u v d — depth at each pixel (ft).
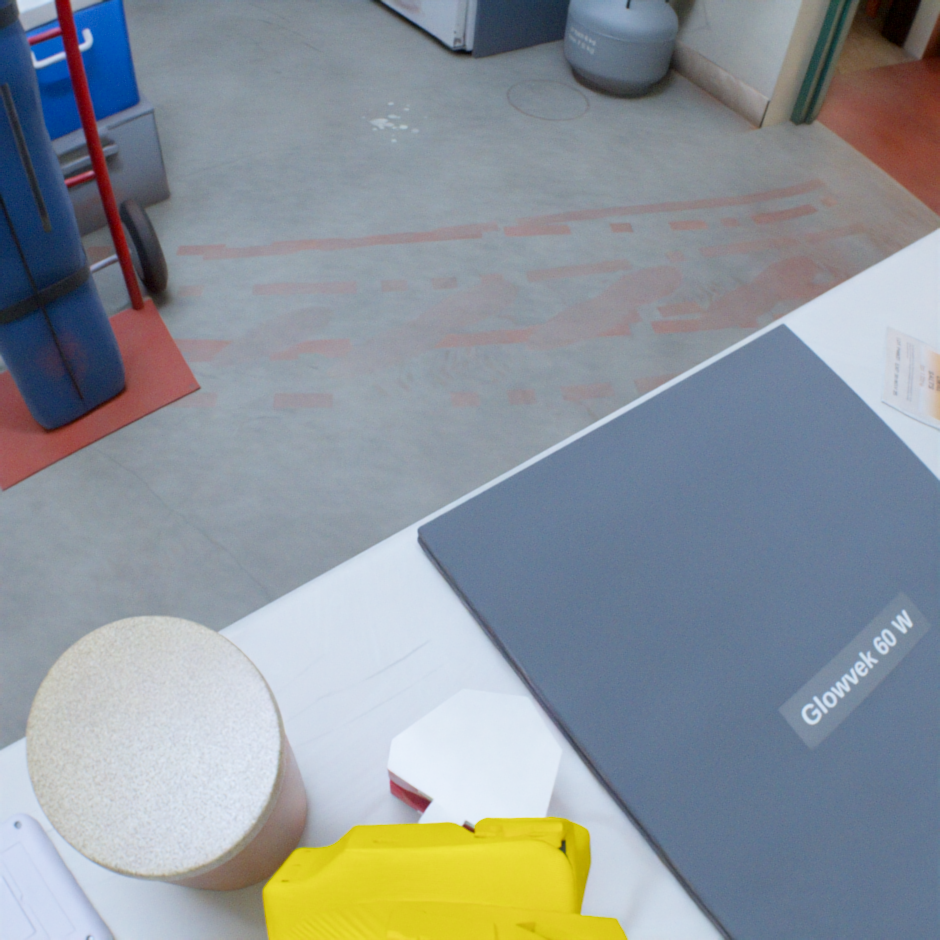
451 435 4.556
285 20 7.309
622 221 5.725
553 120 6.432
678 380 1.775
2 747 3.346
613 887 1.179
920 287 2.058
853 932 1.078
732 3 6.198
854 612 1.416
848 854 1.157
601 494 1.524
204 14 7.404
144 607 3.845
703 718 1.290
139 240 4.504
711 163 6.297
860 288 2.017
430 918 0.425
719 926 1.118
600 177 6.013
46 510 4.088
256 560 4.046
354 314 5.011
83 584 3.876
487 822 0.565
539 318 5.102
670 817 1.193
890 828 1.181
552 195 5.827
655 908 1.160
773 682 1.332
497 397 4.727
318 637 1.386
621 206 5.827
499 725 1.126
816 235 5.904
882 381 1.821
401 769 1.080
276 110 6.289
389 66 6.794
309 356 4.800
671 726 1.280
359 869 0.495
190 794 0.819
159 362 4.675
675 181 6.086
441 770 1.083
